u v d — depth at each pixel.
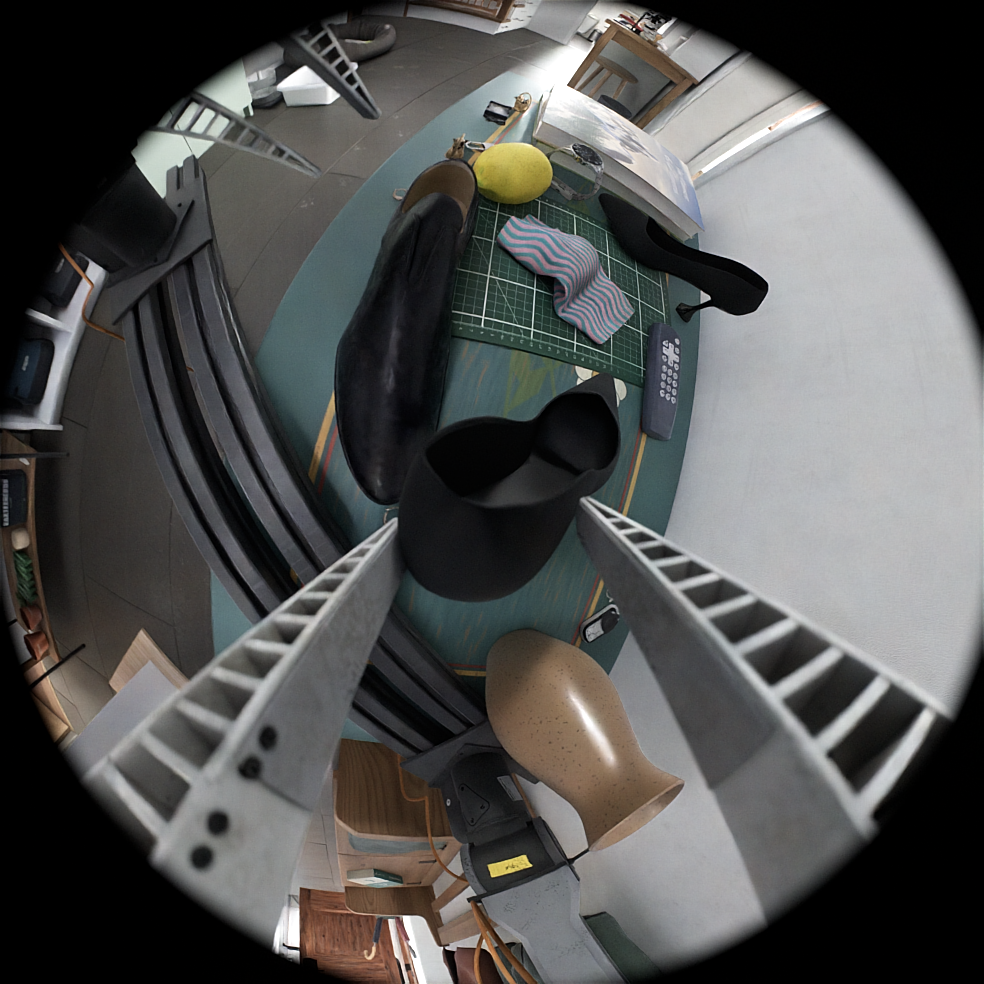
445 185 0.162
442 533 0.068
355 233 0.182
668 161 0.233
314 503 0.194
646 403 0.295
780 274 0.241
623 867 0.184
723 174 0.299
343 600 0.051
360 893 0.373
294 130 0.384
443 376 0.215
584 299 0.261
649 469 0.321
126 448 0.438
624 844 0.215
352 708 0.195
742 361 0.327
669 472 0.335
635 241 0.252
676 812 0.194
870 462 0.144
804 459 0.227
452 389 0.235
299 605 0.050
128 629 0.446
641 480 0.318
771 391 0.279
